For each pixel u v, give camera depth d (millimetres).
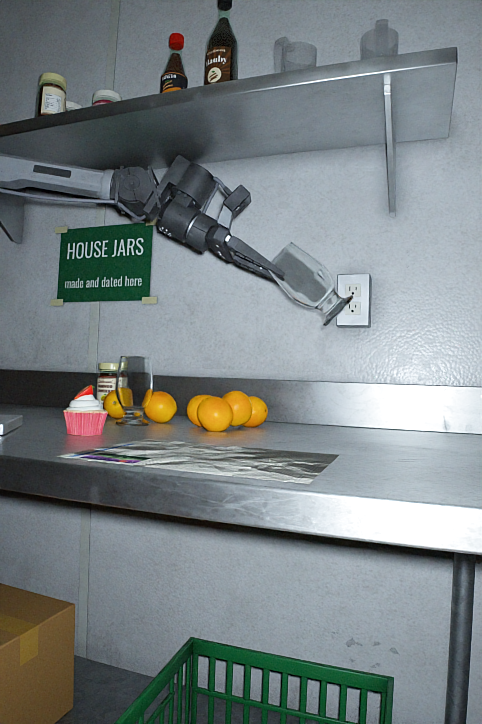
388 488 469
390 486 478
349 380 1131
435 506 413
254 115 1028
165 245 1305
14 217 1432
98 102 1161
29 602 1064
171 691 900
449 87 892
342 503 438
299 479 496
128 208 828
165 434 843
